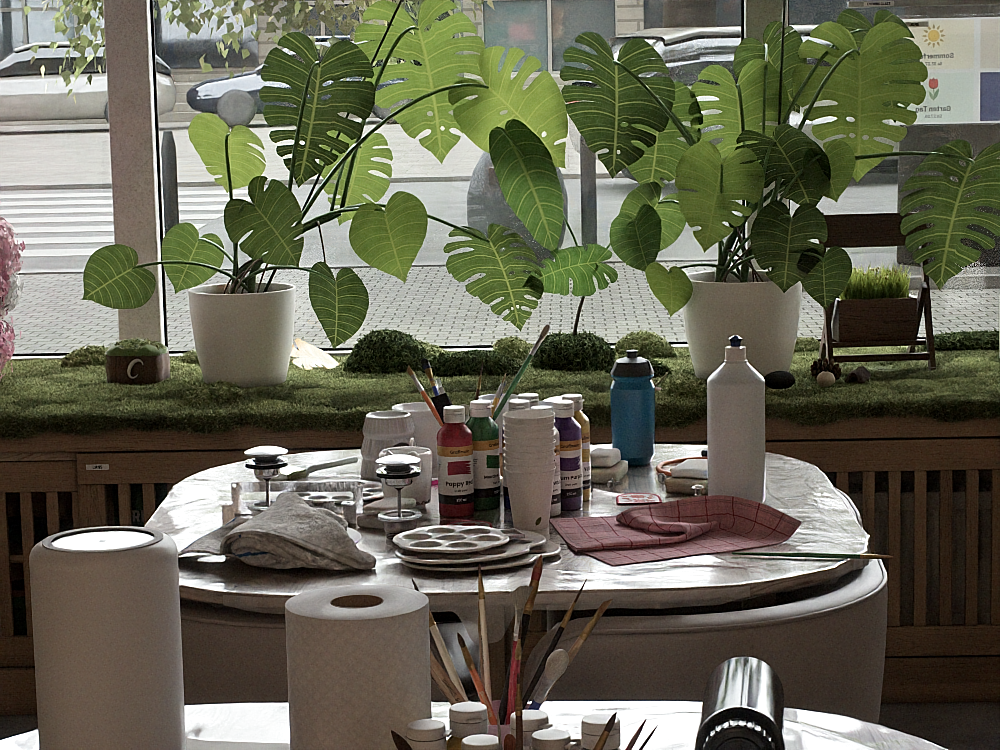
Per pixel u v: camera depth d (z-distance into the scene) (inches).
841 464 194.26
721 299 204.06
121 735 77.02
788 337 206.30
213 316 207.76
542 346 215.33
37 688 78.21
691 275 211.99
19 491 197.41
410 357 215.55
